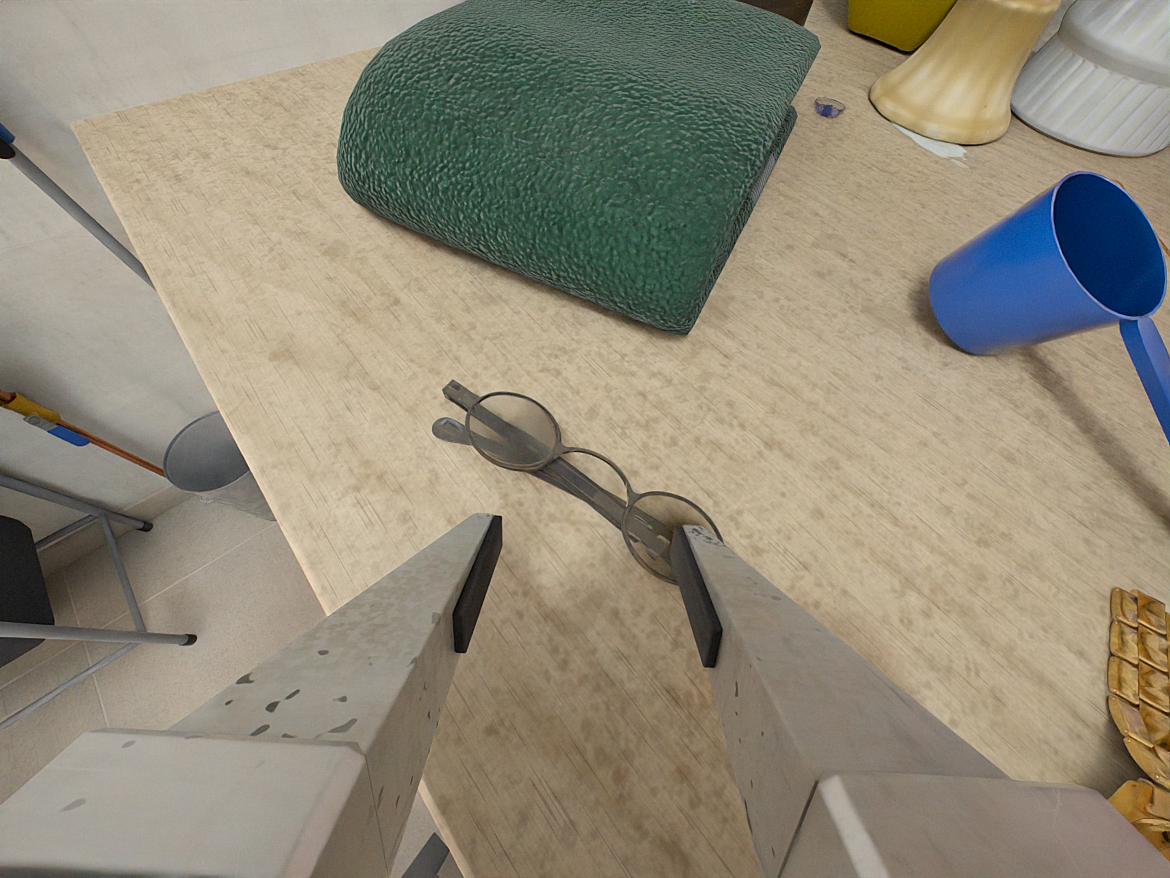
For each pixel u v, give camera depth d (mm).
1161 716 108
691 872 91
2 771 775
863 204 211
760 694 54
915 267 191
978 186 225
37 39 473
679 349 161
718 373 156
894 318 175
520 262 155
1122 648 116
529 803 95
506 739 101
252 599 932
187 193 188
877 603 120
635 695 106
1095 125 239
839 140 239
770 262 187
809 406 151
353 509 125
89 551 954
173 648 880
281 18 580
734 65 166
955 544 130
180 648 881
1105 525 136
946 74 232
